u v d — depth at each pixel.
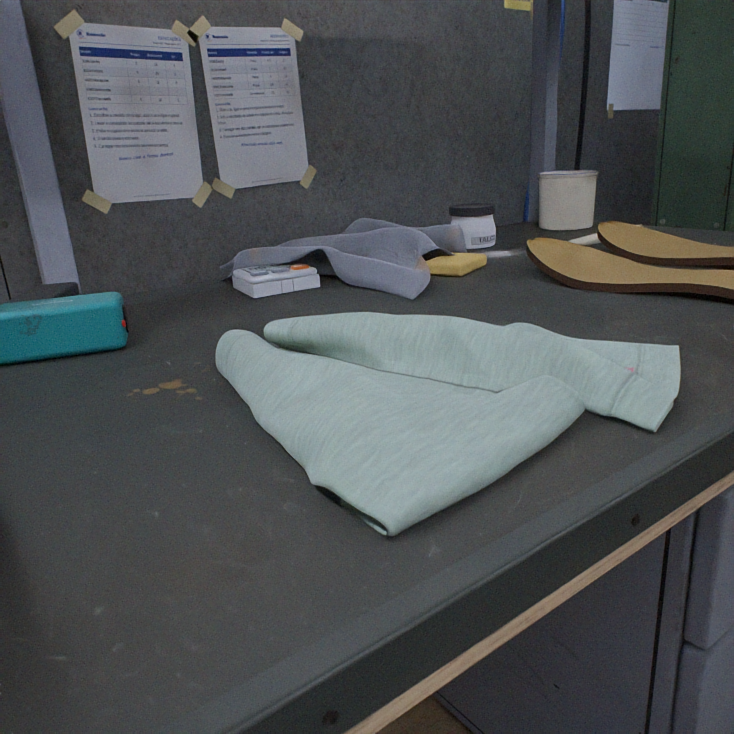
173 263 0.920
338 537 0.258
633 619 0.504
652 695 0.508
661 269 0.641
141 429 0.370
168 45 0.848
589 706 0.567
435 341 0.414
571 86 1.328
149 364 0.482
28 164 0.770
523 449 0.297
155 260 0.904
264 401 0.356
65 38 0.777
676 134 1.274
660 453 0.307
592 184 0.948
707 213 1.264
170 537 0.265
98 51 0.802
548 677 0.600
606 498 0.273
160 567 0.246
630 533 0.285
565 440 0.325
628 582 0.499
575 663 0.567
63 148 0.804
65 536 0.271
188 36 0.860
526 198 1.280
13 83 0.743
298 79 0.968
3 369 0.492
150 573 0.243
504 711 0.668
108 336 0.509
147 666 0.200
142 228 0.883
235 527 0.269
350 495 0.260
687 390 0.375
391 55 1.055
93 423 0.383
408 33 1.065
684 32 1.216
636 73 1.443
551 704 0.606
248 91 0.926
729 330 0.475
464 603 0.224
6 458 0.345
